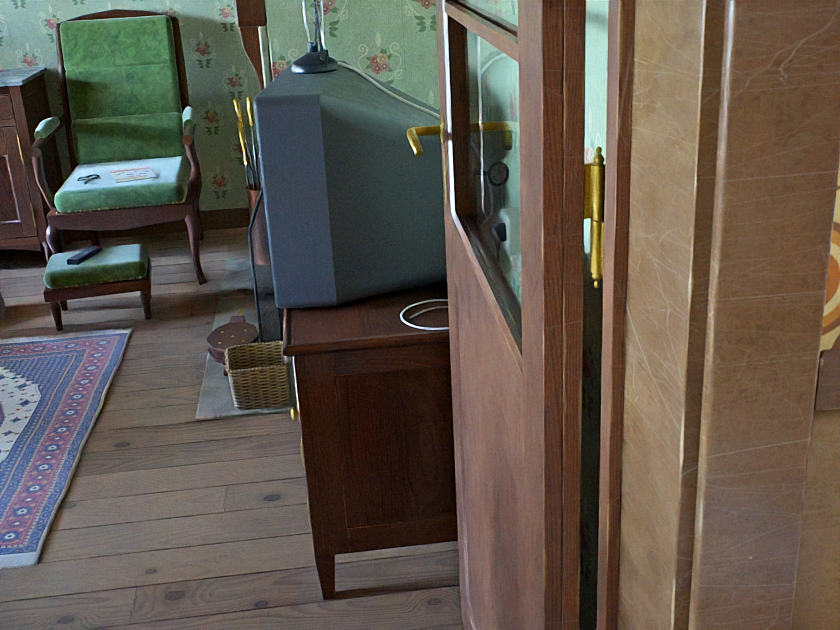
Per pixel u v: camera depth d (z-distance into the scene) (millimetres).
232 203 4969
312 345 1939
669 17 675
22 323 3881
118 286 3760
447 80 1583
